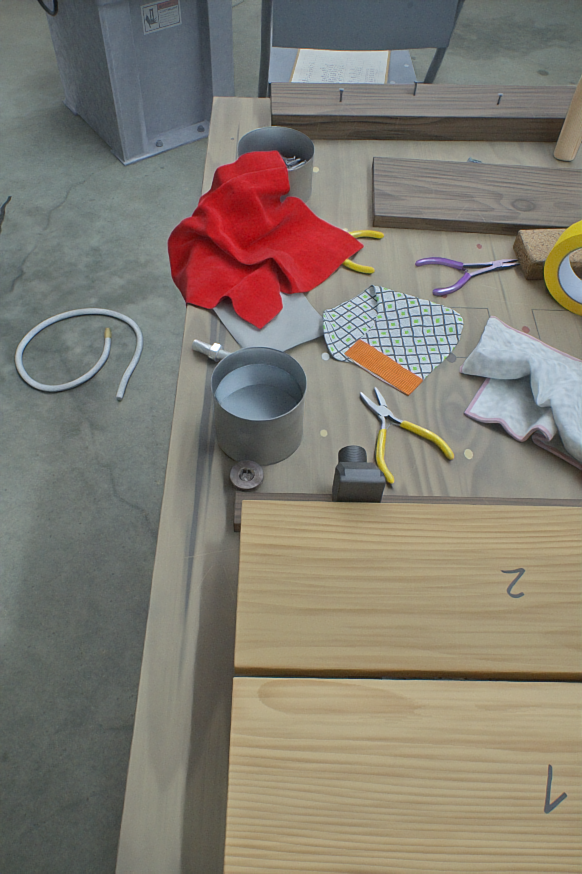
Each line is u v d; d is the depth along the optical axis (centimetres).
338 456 65.5
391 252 88.6
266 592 54.4
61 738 123.4
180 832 50.9
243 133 103.1
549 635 53.0
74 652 132.2
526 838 45.2
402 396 75.1
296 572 55.4
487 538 57.6
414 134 102.4
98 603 137.9
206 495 67.3
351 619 53.3
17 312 183.1
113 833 115.2
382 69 170.1
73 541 145.5
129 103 208.8
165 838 50.7
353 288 84.6
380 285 85.1
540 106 102.6
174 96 223.4
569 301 82.5
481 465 70.3
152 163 222.7
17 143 226.9
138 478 154.8
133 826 51.0
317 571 55.5
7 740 122.9
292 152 95.9
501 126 101.8
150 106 220.7
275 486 68.1
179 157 225.0
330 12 136.3
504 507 59.3
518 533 58.0
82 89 221.8
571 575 55.9
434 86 105.0
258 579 55.0
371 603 54.1
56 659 131.3
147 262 195.7
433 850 44.7
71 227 203.5
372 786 46.7
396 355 78.1
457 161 100.5
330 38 140.2
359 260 87.6
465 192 93.2
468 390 75.9
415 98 102.9
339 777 47.0
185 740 54.5
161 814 51.5
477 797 46.5
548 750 48.3
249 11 284.7
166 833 50.9
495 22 285.3
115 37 193.0
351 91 103.5
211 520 65.8
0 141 227.3
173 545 64.2
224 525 65.5
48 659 131.3
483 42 275.3
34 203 209.4
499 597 54.7
